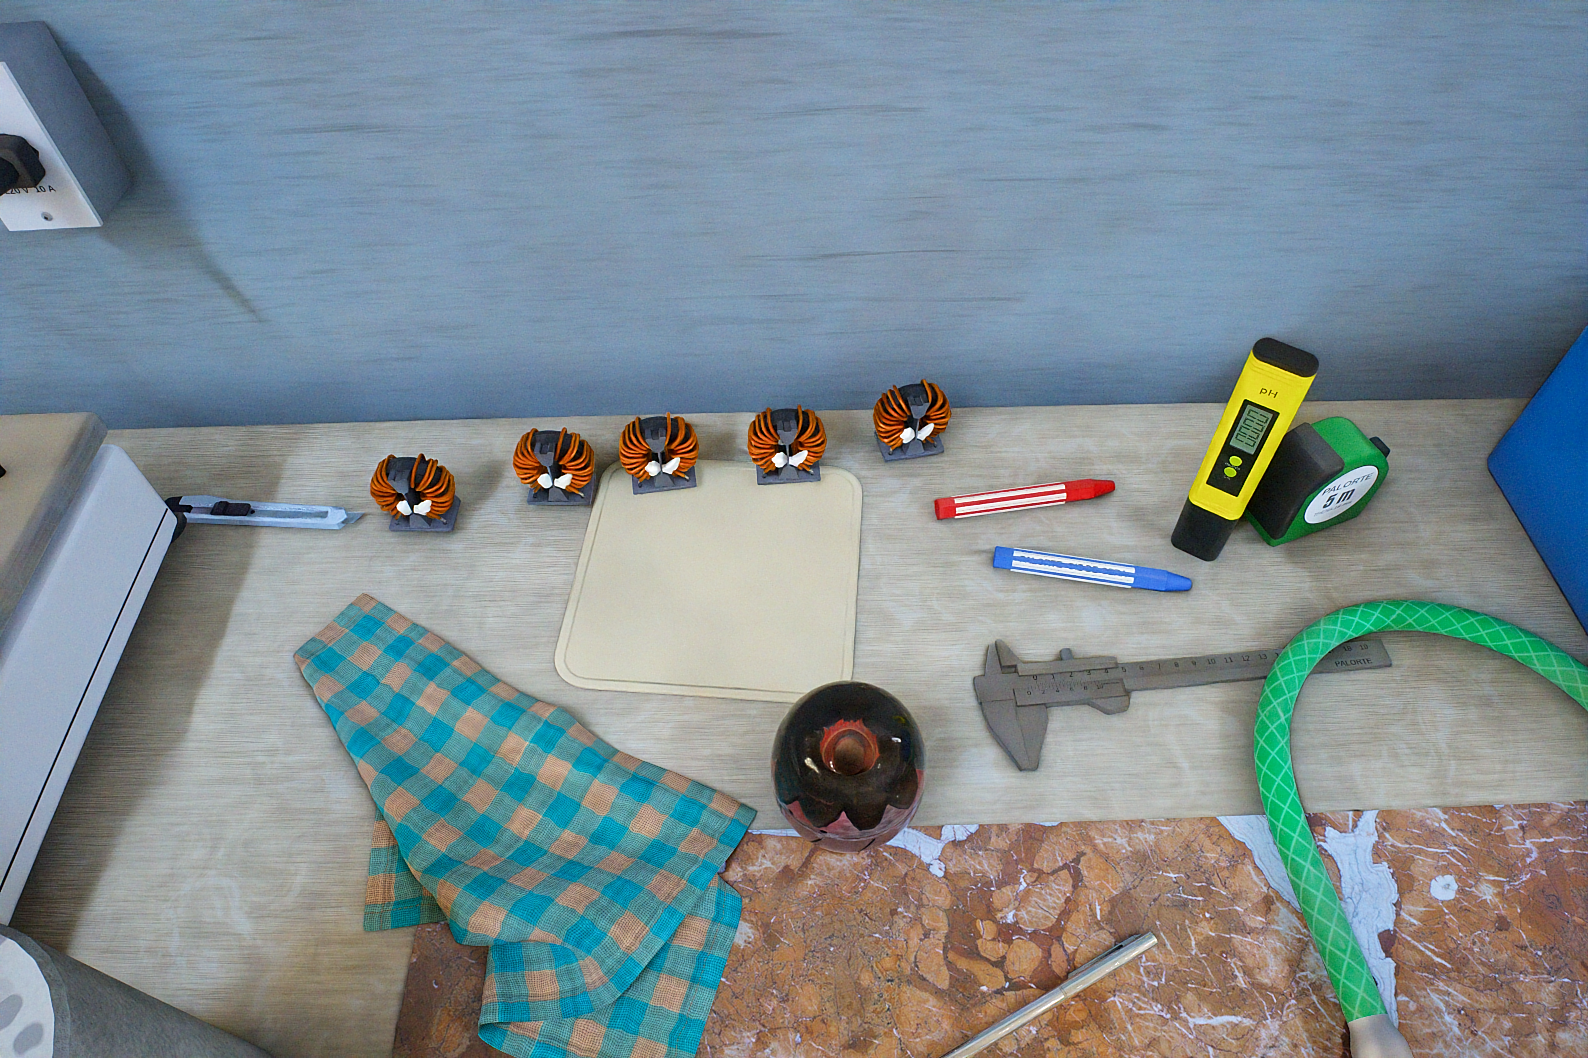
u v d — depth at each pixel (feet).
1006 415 2.236
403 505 1.982
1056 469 2.138
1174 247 2.044
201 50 1.677
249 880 1.620
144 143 1.810
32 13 1.613
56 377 2.260
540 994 1.492
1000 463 2.150
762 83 1.755
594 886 1.534
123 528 1.840
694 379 2.313
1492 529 2.025
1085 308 2.167
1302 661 1.765
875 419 2.092
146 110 1.759
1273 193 1.944
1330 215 1.985
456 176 1.886
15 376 2.254
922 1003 1.492
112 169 1.807
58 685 1.658
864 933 1.556
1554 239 2.032
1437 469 2.125
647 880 1.560
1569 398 1.869
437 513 2.012
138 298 2.090
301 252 2.012
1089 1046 1.451
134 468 1.877
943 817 1.675
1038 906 1.577
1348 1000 1.430
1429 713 1.774
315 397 2.332
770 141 1.844
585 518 2.074
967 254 2.052
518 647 1.887
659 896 1.541
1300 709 1.785
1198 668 1.824
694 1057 1.451
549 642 1.893
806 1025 1.476
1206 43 1.706
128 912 1.588
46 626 1.635
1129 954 1.506
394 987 1.518
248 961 1.541
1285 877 1.596
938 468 2.144
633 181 1.904
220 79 1.719
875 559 2.000
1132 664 1.832
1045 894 1.588
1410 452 2.156
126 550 1.847
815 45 1.703
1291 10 1.660
